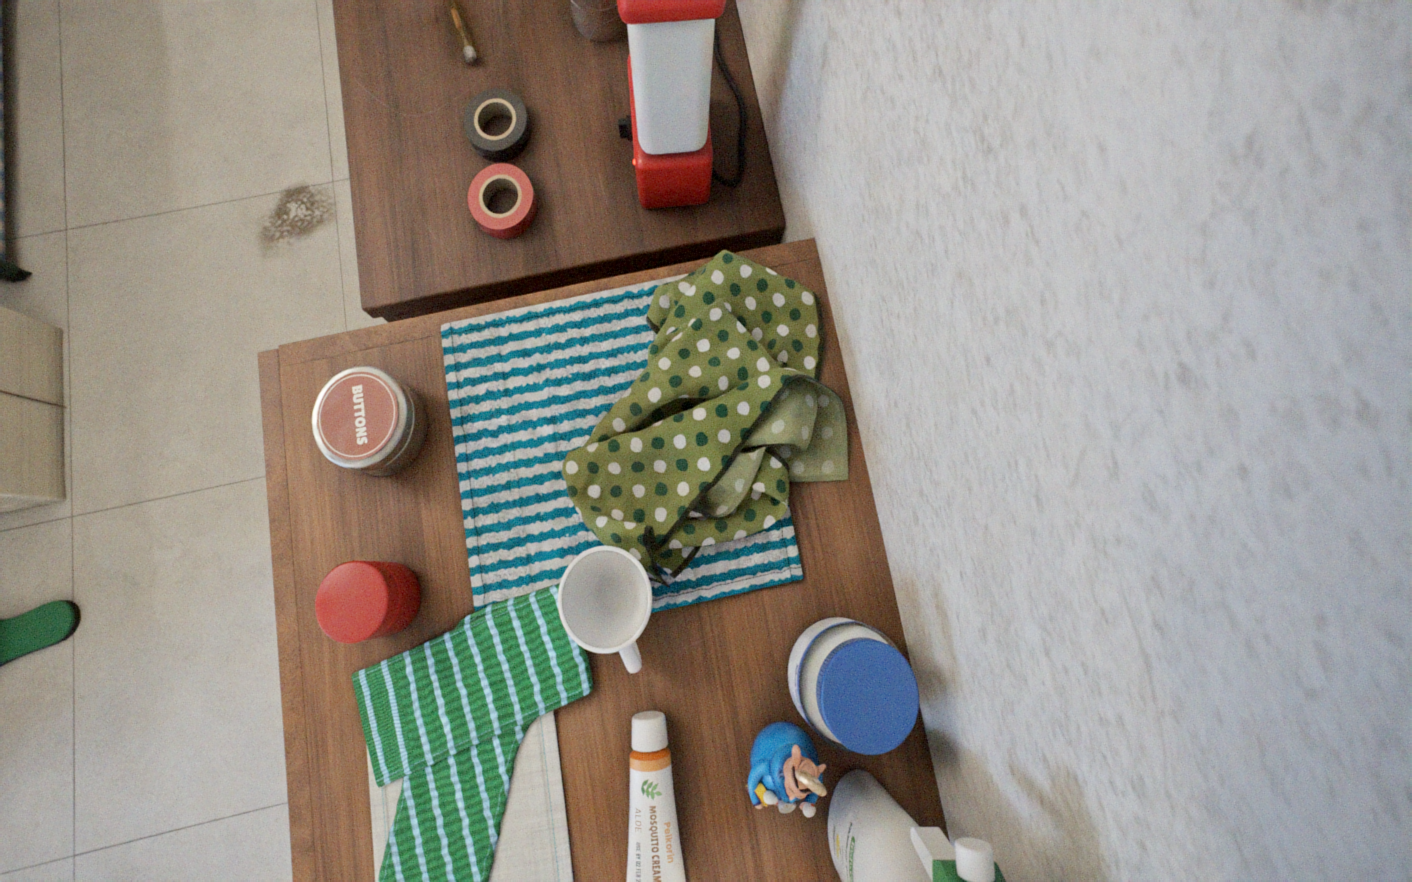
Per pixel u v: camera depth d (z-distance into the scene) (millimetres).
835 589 511
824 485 525
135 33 1594
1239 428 184
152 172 1532
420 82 671
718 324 513
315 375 534
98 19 1599
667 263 674
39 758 1309
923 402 397
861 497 524
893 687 403
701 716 493
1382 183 141
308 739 485
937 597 427
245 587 1372
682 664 499
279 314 1477
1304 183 156
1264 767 196
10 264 1432
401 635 499
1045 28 234
